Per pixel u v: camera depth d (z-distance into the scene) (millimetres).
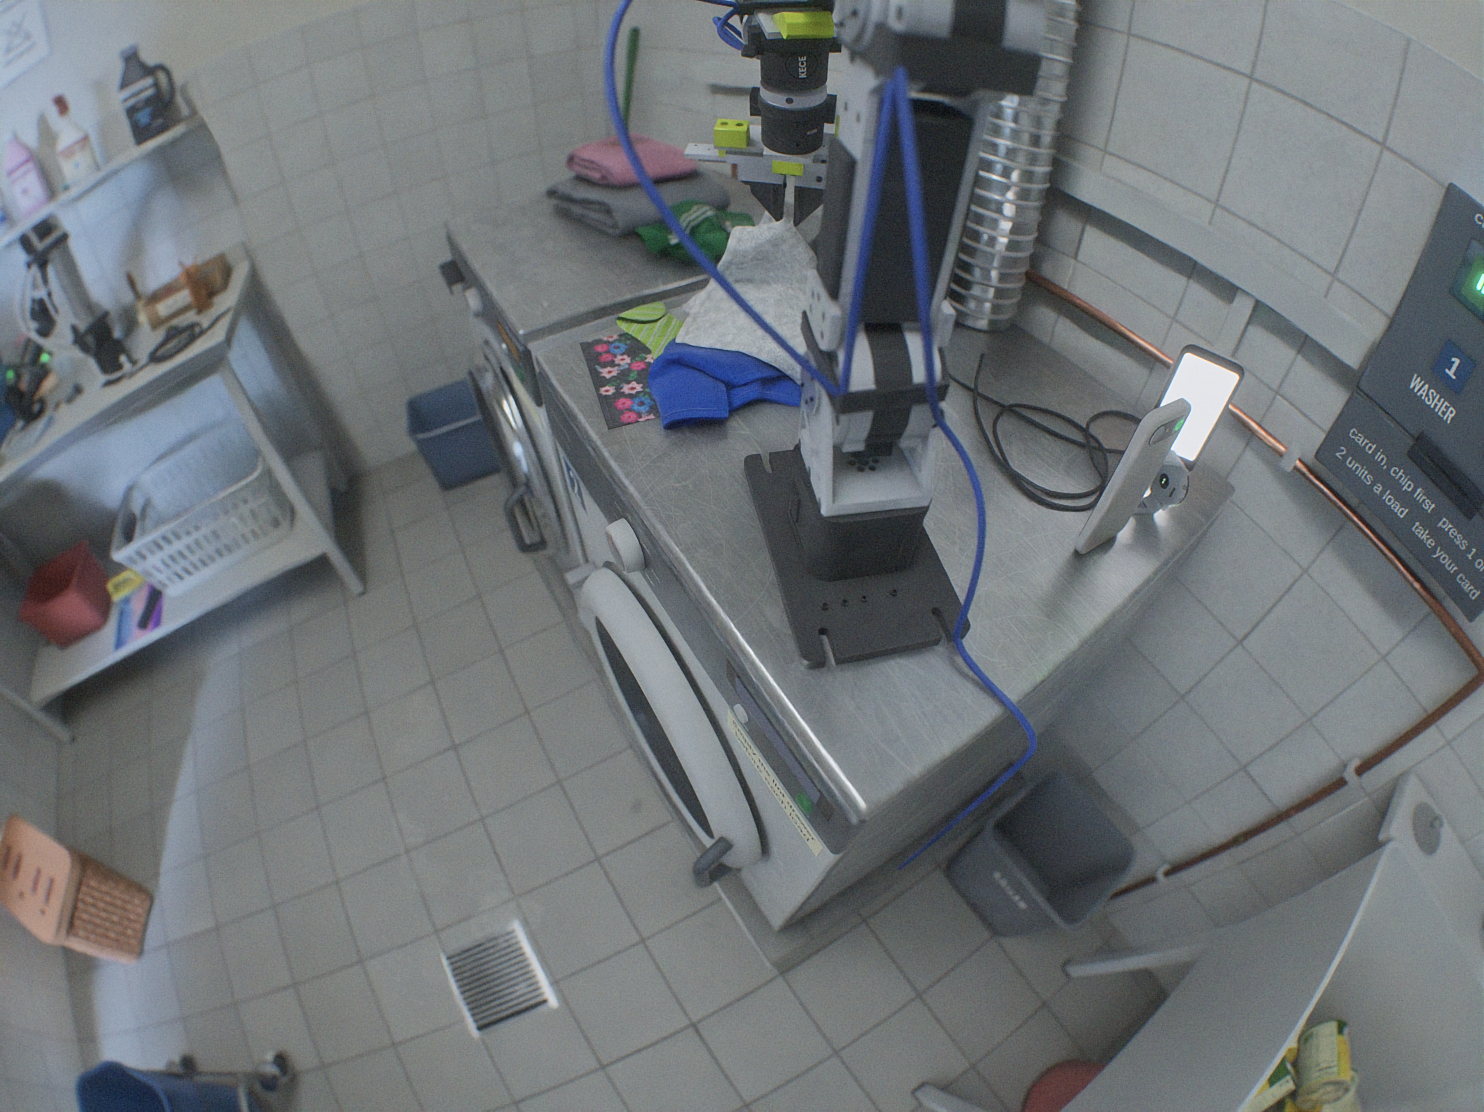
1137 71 439
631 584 764
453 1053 898
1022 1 161
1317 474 446
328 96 1149
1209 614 662
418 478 1984
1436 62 142
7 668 1079
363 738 1365
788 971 1037
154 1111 522
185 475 1458
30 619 1090
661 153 902
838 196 277
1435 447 268
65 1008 682
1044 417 593
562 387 633
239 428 1502
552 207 1043
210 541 1514
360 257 1525
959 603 431
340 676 1480
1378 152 254
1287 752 577
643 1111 846
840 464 417
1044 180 556
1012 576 458
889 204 273
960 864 1058
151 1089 550
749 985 1020
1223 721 677
